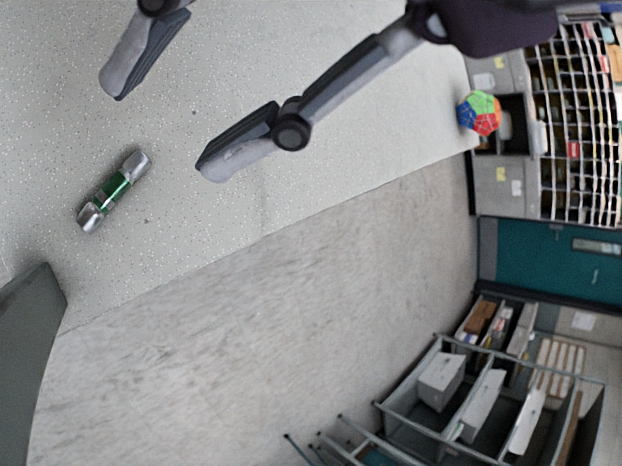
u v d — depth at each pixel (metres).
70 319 0.114
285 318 1.282
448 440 1.383
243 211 0.185
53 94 0.092
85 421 0.672
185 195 0.158
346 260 1.503
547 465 0.909
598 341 1.858
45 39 0.077
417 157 0.319
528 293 2.566
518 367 1.986
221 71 0.159
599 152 1.501
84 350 0.703
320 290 1.405
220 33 0.151
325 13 0.205
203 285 1.009
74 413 0.645
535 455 1.266
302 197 0.215
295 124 0.074
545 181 2.109
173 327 0.938
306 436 1.486
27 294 0.067
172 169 0.150
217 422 1.080
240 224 0.185
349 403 1.718
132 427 0.809
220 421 1.090
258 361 1.206
